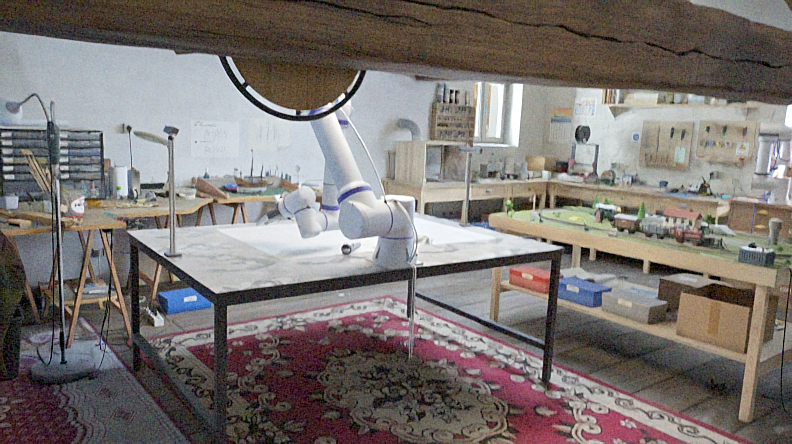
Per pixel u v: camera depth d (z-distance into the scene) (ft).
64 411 9.461
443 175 21.088
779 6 11.076
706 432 9.696
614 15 5.814
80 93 14.862
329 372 11.256
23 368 10.939
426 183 19.387
